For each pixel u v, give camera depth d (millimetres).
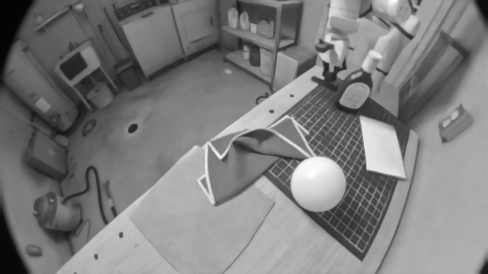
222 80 2013
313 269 286
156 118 1659
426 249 190
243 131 450
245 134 472
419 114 613
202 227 337
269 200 376
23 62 650
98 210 1058
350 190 384
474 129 205
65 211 800
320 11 1171
